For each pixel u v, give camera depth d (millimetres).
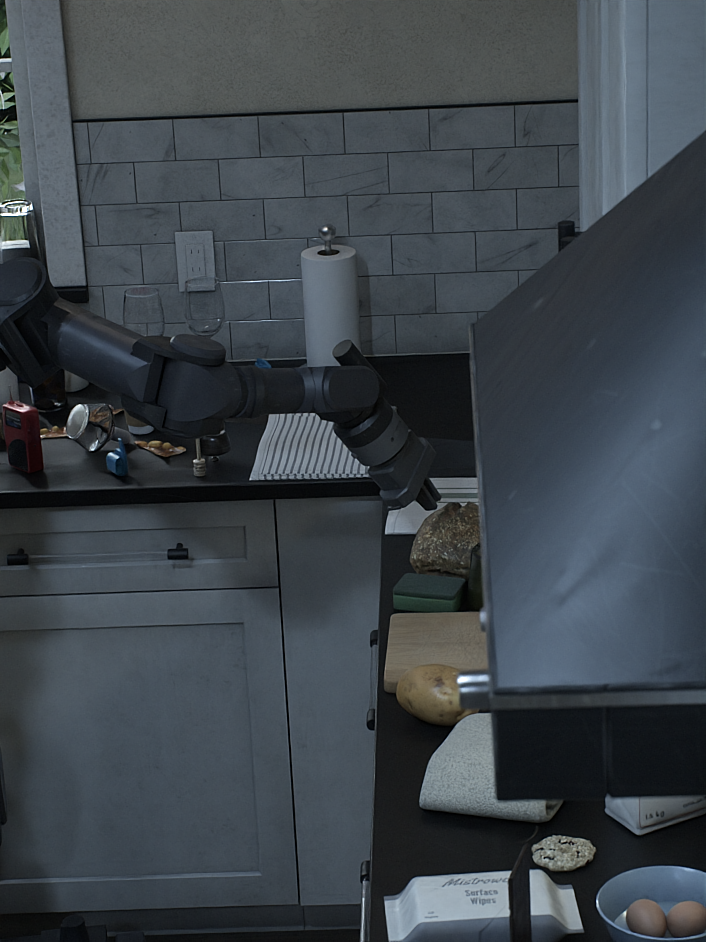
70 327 3537
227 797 4444
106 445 4394
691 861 3005
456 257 4695
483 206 4658
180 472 4258
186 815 4459
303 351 4769
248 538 4255
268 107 4608
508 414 2090
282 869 4486
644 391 1810
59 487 4220
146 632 4331
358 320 4624
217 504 4233
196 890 4506
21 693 4379
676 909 2823
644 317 1925
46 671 4363
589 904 2926
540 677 1685
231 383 3470
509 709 1685
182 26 4558
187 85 4597
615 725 1687
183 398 3461
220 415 3481
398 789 3199
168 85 4598
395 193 4654
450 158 4626
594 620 1697
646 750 1693
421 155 4625
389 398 4548
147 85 4599
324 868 4484
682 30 2310
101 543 4272
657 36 2312
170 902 4516
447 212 4663
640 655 1687
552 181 4637
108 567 4281
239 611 4305
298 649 4329
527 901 2730
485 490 2007
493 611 1794
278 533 4251
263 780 4422
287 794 4431
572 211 4657
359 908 4605
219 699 4374
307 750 4399
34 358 3597
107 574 4285
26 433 4253
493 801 3097
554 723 1688
